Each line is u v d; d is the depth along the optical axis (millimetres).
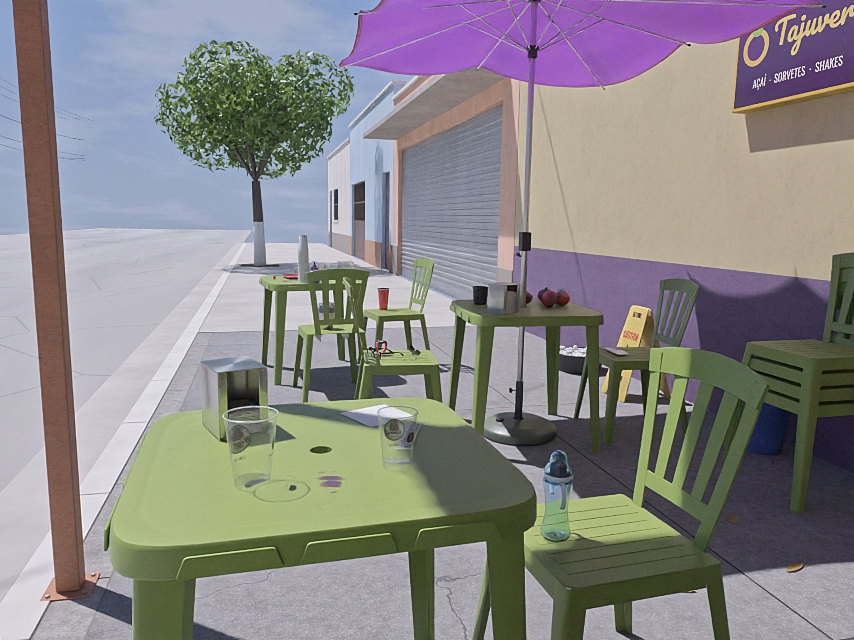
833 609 2013
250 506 1038
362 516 1012
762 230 3670
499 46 3862
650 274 4738
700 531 1484
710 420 3935
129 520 984
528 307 3501
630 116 4951
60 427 1949
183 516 1000
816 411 2650
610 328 5300
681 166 4364
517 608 1115
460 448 1318
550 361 3935
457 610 1975
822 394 2670
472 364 5357
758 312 3713
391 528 992
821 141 3273
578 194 5786
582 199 5716
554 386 3968
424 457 1265
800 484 2670
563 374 5060
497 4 3333
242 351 5719
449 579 2145
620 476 3042
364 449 1303
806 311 3385
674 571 1381
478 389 3215
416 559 1754
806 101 3357
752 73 3597
